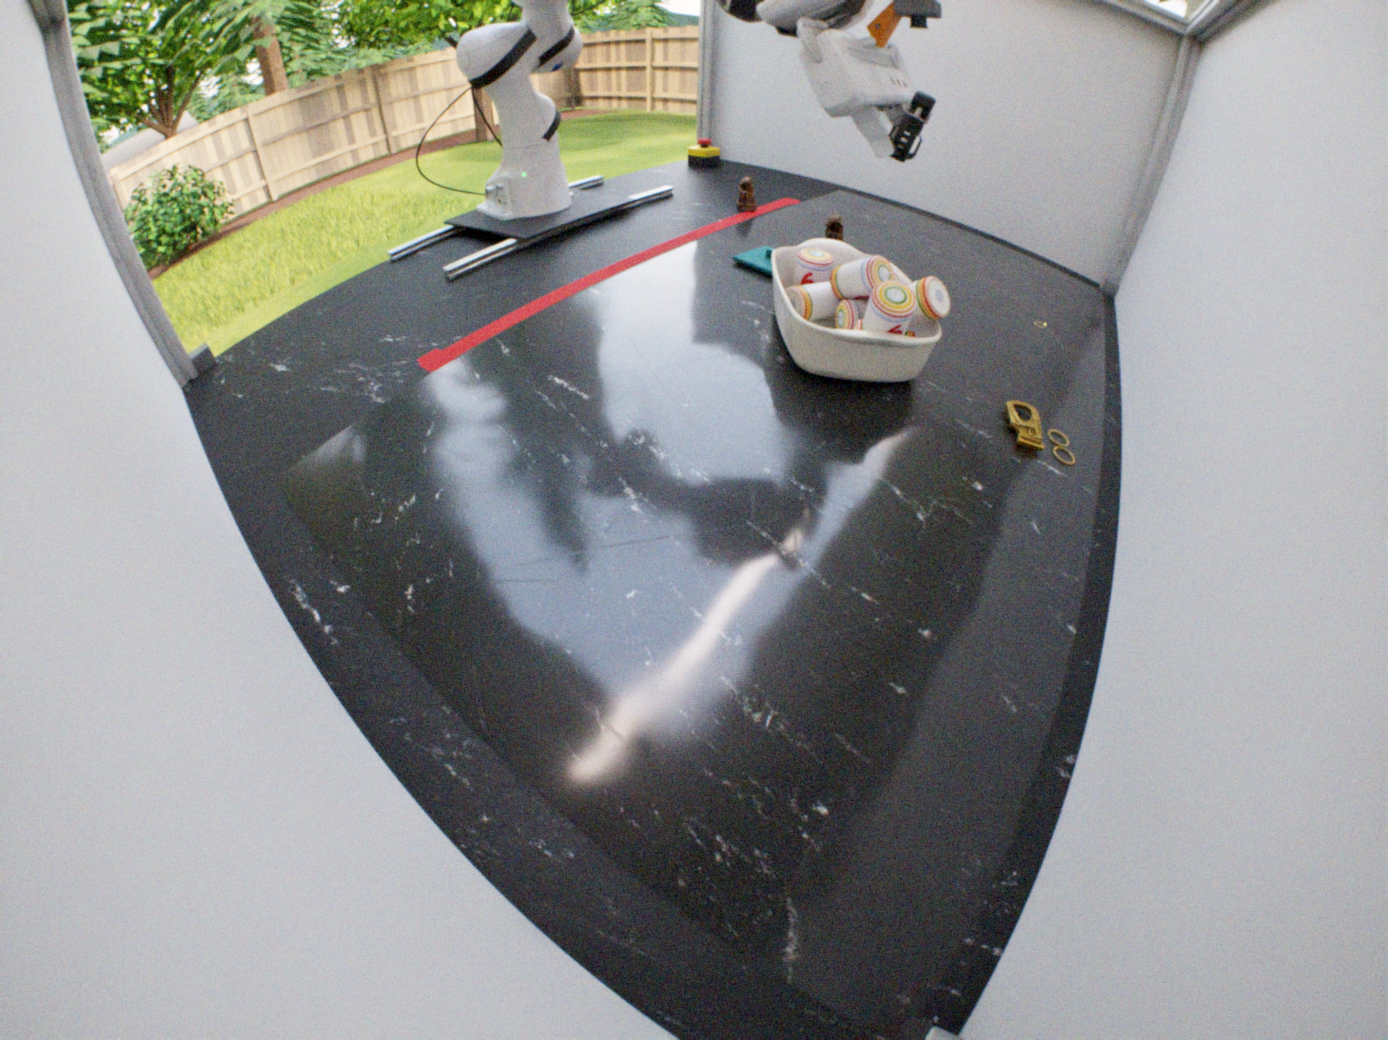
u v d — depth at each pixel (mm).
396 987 86
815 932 236
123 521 134
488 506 431
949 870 253
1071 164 799
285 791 129
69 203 204
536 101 717
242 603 251
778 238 861
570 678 336
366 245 3405
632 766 300
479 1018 100
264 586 355
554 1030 125
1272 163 205
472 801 280
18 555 55
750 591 383
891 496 447
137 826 52
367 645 344
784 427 503
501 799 283
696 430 497
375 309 696
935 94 885
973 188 994
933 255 872
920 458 482
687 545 409
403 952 105
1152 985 102
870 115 336
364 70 5742
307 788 148
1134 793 204
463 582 381
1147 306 591
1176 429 365
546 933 234
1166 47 463
